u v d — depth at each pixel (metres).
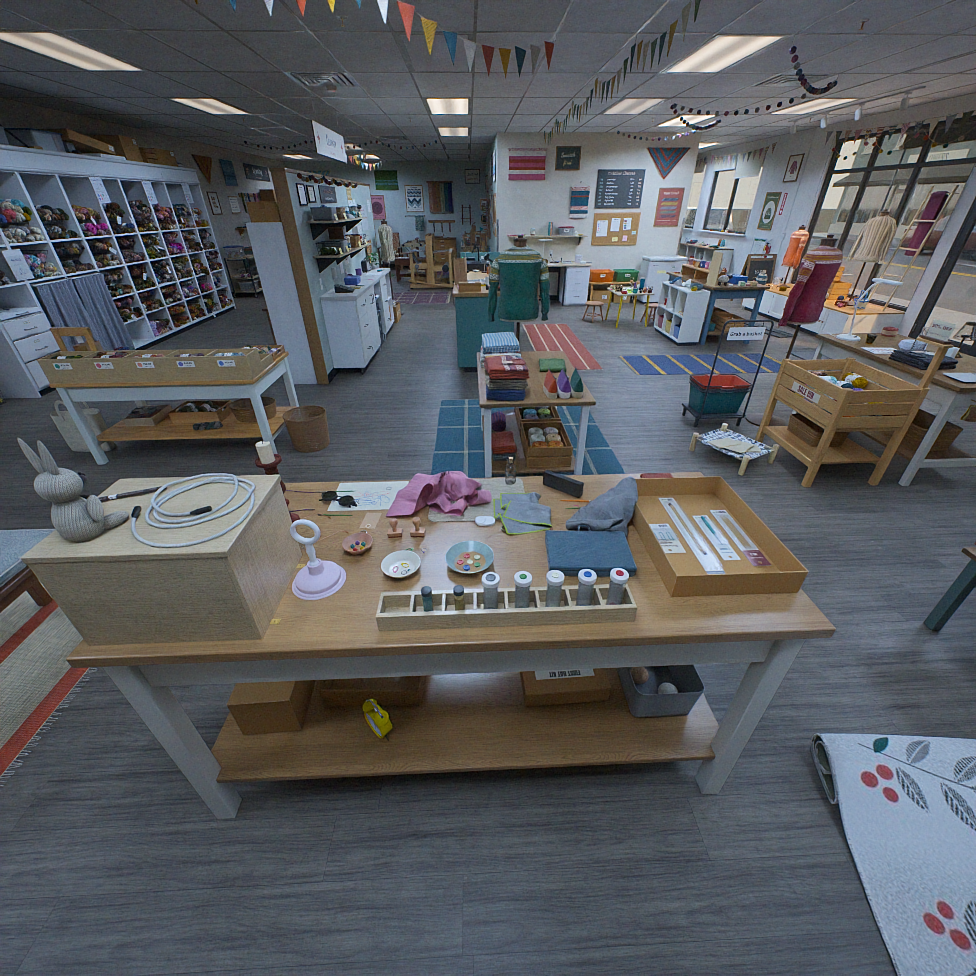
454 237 14.244
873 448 3.778
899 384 3.071
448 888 1.366
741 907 1.326
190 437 3.583
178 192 7.487
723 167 10.523
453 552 1.287
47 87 4.805
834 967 1.221
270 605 1.099
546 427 3.505
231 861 1.425
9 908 1.333
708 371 5.504
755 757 1.683
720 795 1.576
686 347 6.436
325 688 1.649
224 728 1.563
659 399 4.744
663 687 1.612
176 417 3.774
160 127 7.310
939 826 1.444
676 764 1.664
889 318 6.265
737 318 6.677
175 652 1.025
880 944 1.258
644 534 1.328
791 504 3.087
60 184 5.209
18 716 1.830
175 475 3.466
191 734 1.309
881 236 6.163
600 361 5.892
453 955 1.244
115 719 1.822
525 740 1.522
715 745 1.475
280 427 3.798
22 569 1.942
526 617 1.067
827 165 7.519
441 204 13.867
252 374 3.282
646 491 1.541
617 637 1.055
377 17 3.061
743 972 1.214
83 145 5.635
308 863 1.420
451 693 1.670
